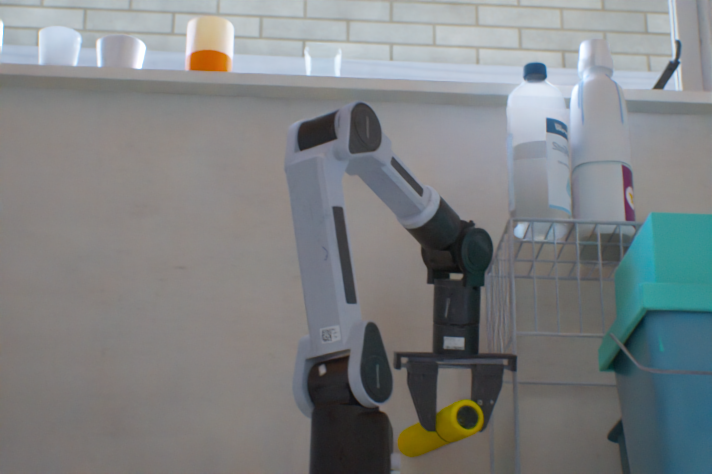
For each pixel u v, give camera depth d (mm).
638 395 1869
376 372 1697
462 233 1944
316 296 1729
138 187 2318
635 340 1872
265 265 2287
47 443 2164
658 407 1794
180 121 2363
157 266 2274
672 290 1806
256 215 2315
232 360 2229
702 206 2377
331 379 1697
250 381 2220
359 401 1685
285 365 2232
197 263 2280
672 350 1796
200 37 2406
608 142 2195
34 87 2364
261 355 2235
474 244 1946
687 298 1804
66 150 2331
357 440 1667
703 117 2434
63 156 2327
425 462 2195
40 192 2303
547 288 2307
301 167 1755
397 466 1678
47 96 2362
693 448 1762
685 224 1862
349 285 1730
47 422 2175
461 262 1937
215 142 2355
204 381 2214
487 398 1969
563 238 2339
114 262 2271
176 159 2339
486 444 2211
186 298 2259
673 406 1779
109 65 2379
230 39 2427
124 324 2237
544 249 2330
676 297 1803
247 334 2245
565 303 2301
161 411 2193
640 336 1849
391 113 2396
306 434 2197
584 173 2186
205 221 2306
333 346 1712
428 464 2194
